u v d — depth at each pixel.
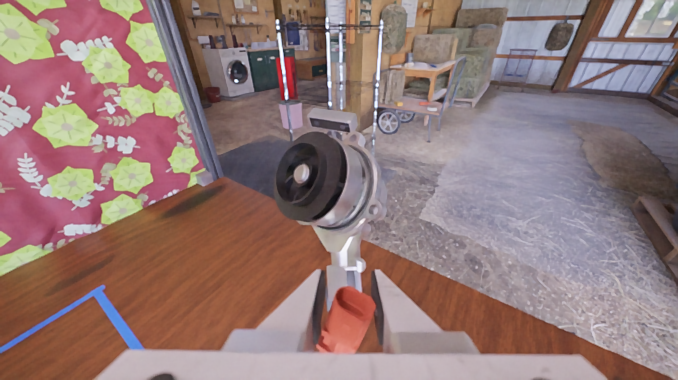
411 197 1.982
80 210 0.610
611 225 1.678
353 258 0.190
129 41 0.599
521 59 5.509
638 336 1.071
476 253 1.479
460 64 4.074
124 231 0.646
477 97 4.367
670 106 3.926
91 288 0.502
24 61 0.477
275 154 2.685
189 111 0.728
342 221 0.186
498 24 4.803
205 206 0.736
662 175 2.247
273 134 3.207
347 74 2.776
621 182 2.148
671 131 3.196
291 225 0.662
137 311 0.460
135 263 0.556
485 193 2.020
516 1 5.134
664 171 2.310
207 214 0.704
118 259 0.566
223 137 3.136
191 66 4.516
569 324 1.118
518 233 1.621
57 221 0.586
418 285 0.503
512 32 5.391
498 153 2.671
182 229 0.651
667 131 3.202
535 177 2.232
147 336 0.422
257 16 5.435
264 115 3.939
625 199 1.932
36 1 0.470
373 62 2.974
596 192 2.017
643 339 1.060
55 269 0.543
